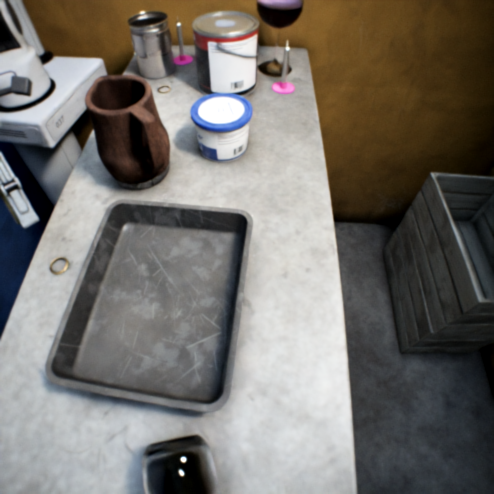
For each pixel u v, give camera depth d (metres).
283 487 0.362
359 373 1.255
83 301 0.457
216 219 0.536
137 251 0.536
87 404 0.410
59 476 0.362
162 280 0.508
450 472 1.052
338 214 1.610
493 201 1.177
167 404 0.369
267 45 0.941
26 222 0.441
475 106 1.049
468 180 1.110
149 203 0.531
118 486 0.359
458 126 1.126
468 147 1.201
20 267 1.378
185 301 0.490
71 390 0.419
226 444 0.389
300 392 0.424
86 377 0.425
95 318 0.473
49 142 0.750
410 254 1.259
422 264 1.159
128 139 0.511
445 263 1.011
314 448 0.386
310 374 0.437
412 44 0.899
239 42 0.660
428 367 1.261
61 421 0.397
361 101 1.082
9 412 0.400
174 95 0.786
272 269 0.524
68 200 0.601
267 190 0.614
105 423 0.398
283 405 0.415
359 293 1.443
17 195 0.423
